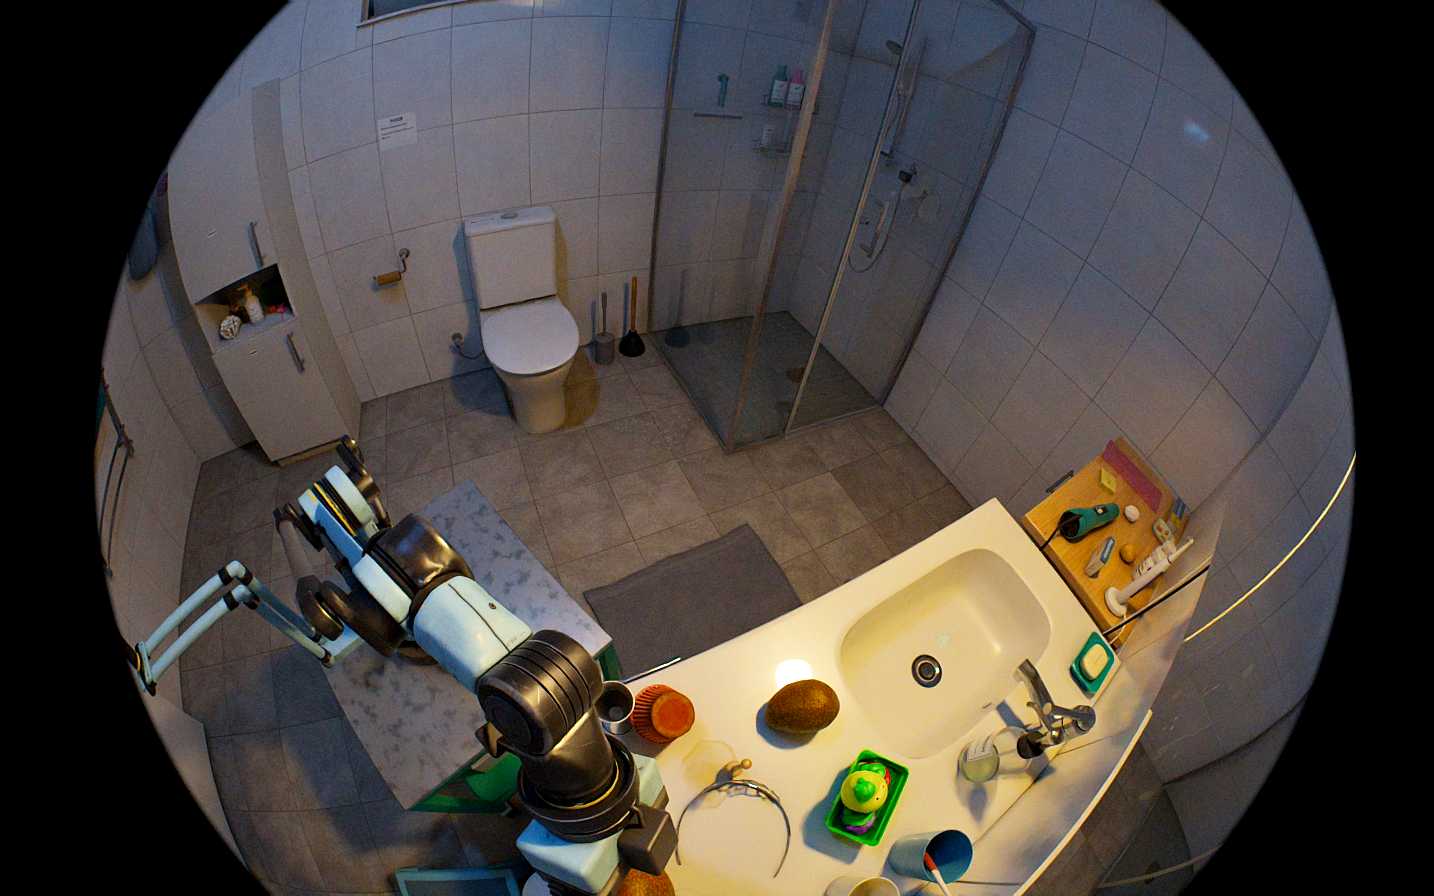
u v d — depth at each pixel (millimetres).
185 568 1072
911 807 490
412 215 1445
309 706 999
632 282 2101
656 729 472
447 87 1152
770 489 1925
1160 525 990
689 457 1972
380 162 1216
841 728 562
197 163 516
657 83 1527
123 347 641
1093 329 1294
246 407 1233
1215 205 713
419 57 1002
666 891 250
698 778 498
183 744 504
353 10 678
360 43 814
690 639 1452
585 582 1532
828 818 439
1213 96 478
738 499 1866
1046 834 346
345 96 939
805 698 519
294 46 617
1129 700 496
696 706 562
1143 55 645
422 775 536
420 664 655
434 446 1793
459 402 1980
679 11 1290
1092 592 821
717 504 1835
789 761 526
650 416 2097
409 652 627
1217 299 832
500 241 1586
